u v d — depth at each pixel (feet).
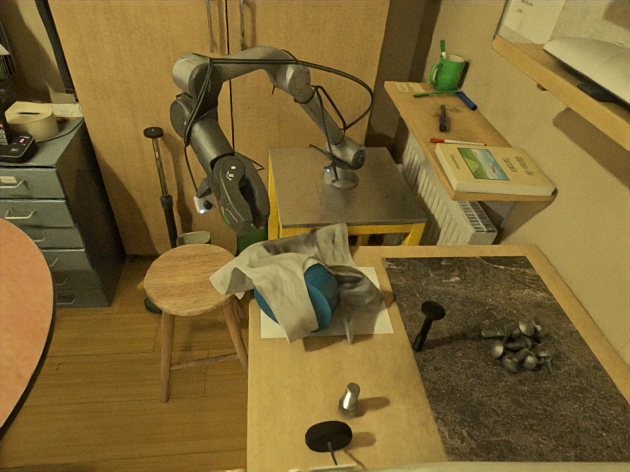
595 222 2.662
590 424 2.097
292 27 4.203
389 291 2.672
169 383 4.550
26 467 4.056
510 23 3.474
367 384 2.163
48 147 4.240
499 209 3.496
